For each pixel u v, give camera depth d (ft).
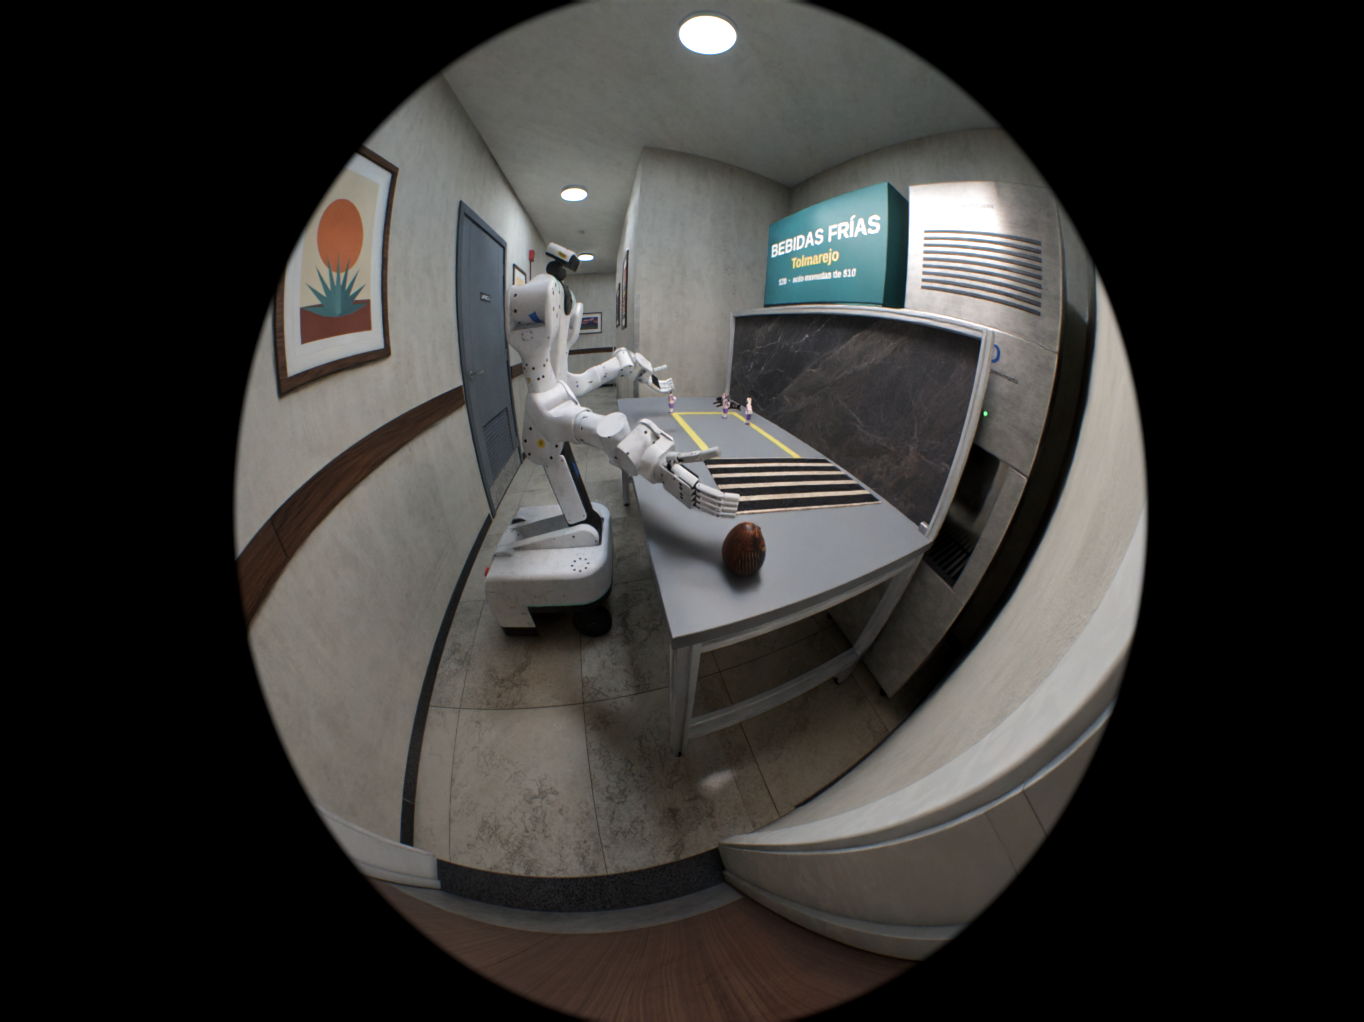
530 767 2.149
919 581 2.413
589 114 2.482
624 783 2.248
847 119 1.943
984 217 0.738
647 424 1.912
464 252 3.266
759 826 1.893
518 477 7.864
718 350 7.623
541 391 2.151
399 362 2.207
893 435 2.444
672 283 6.306
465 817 1.358
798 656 3.720
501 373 6.604
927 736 0.853
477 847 1.146
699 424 4.290
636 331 6.677
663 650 3.770
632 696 3.152
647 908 1.059
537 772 2.127
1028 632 0.453
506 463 7.202
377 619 1.715
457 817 1.308
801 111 2.195
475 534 4.933
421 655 2.434
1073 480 0.563
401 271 1.681
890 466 2.541
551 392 2.216
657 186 4.761
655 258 5.833
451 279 3.110
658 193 4.880
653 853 1.648
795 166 4.236
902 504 2.427
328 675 0.728
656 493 2.416
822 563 1.773
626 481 6.538
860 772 1.560
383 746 1.121
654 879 1.414
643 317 6.552
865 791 0.868
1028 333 0.842
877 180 2.894
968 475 2.304
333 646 0.911
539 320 1.870
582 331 19.282
